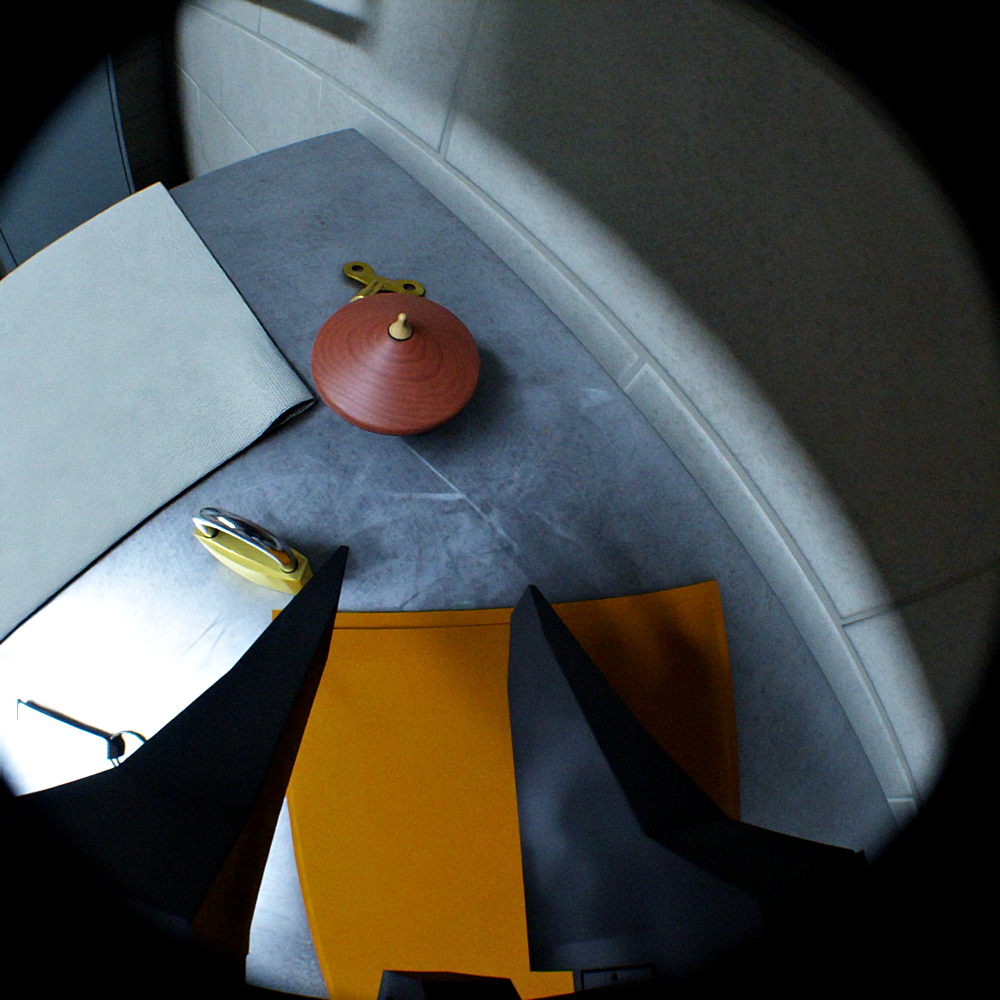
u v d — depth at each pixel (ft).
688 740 0.721
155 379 0.799
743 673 0.834
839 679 0.891
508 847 0.601
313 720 0.625
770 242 0.632
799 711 0.823
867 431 0.641
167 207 0.976
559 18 0.630
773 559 0.950
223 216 1.002
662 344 0.939
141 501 0.708
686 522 0.936
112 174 2.586
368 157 1.190
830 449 0.723
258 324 0.888
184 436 0.770
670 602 0.847
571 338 1.053
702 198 0.686
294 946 0.477
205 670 0.647
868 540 0.716
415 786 0.617
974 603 0.517
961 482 0.501
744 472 0.926
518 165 0.958
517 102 0.844
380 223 1.080
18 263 2.431
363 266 1.002
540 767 0.257
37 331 0.768
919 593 0.640
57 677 0.559
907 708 0.712
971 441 0.462
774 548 0.935
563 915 0.194
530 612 0.313
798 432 0.768
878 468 0.647
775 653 0.865
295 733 0.215
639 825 0.171
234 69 1.768
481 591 0.798
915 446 0.565
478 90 0.894
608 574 0.857
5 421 0.679
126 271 0.876
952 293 0.403
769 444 0.837
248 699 0.179
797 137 0.483
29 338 0.756
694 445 1.003
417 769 0.628
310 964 0.465
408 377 0.705
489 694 0.695
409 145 1.195
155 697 0.606
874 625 0.756
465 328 0.800
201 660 0.652
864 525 0.714
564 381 1.001
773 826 0.706
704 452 0.989
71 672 0.572
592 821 0.201
